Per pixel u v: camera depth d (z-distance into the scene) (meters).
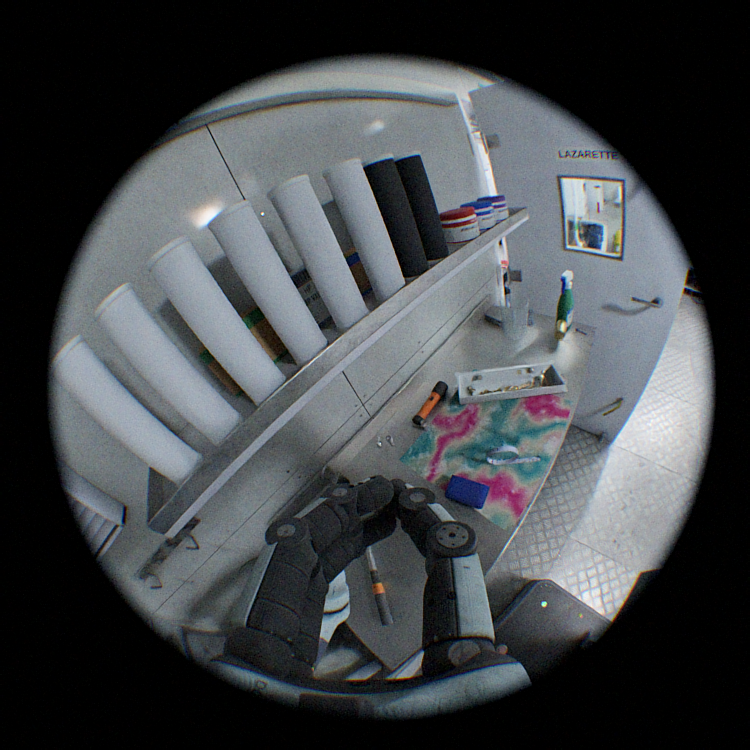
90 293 0.207
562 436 0.559
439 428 0.739
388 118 0.435
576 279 0.826
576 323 0.817
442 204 0.691
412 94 0.394
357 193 0.298
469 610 0.065
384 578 0.480
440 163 0.617
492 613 0.844
